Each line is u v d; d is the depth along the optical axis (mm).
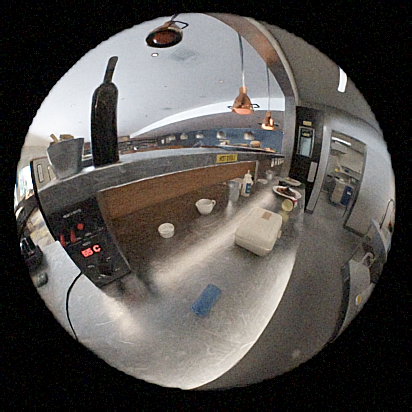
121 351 80
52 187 111
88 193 178
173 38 192
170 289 279
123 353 76
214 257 395
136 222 548
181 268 349
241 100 675
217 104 3803
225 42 708
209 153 398
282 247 420
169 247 427
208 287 261
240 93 681
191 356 116
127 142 11927
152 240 451
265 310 214
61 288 142
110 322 145
